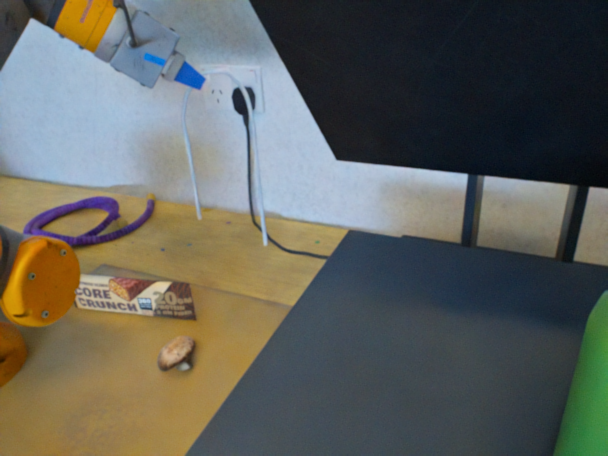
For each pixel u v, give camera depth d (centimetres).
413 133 45.6
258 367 42.8
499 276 52.6
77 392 59.2
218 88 88.6
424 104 40.9
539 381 39.9
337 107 44.9
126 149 104.9
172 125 97.4
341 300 50.4
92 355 64.6
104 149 107.4
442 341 44.5
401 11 32.0
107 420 55.4
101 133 105.7
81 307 73.1
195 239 89.7
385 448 35.3
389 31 34.0
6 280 47.4
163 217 97.9
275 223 93.4
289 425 37.5
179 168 101.6
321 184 90.2
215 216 97.1
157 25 52.0
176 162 101.2
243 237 89.4
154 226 94.8
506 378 40.4
